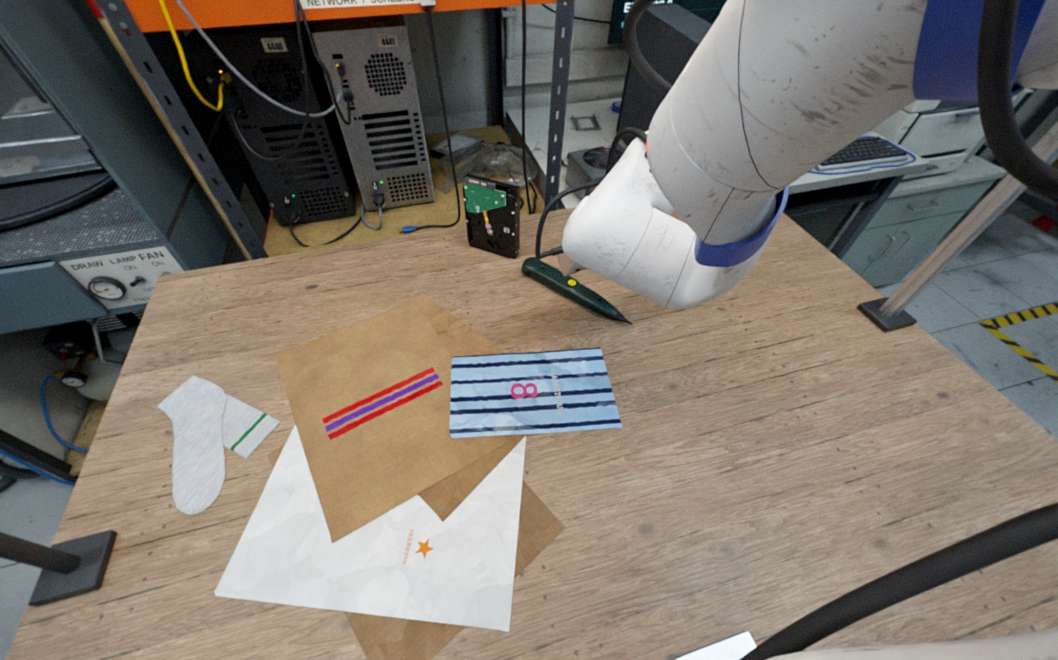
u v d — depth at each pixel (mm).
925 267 627
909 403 600
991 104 118
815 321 702
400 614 435
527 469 537
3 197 898
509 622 431
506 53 1344
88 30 751
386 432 565
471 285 759
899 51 133
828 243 1619
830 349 663
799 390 614
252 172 1402
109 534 477
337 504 505
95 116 725
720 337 679
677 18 1019
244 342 673
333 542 478
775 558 470
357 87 915
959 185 1550
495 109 1447
